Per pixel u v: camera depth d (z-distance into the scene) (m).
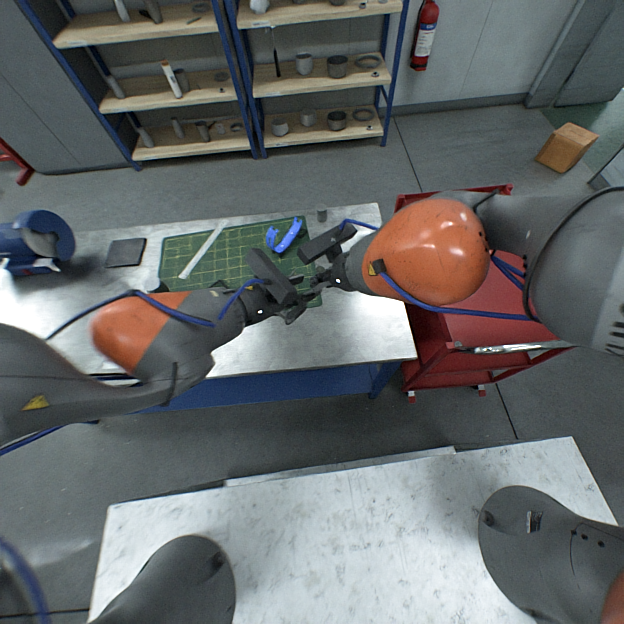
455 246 0.276
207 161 2.727
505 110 2.863
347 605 0.592
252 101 2.261
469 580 0.600
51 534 1.370
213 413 1.599
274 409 1.592
